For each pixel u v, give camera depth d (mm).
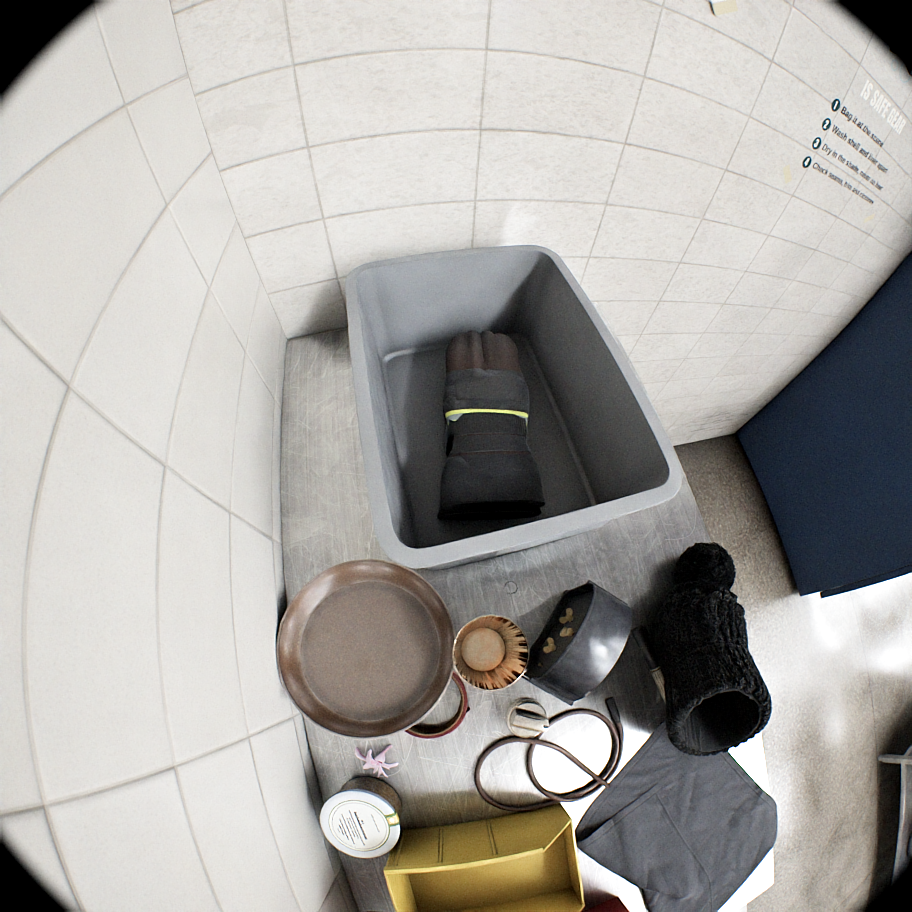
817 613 1263
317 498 487
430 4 203
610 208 500
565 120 359
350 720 338
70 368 138
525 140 385
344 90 282
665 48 248
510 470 429
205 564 271
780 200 465
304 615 408
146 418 217
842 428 1004
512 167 422
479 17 224
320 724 318
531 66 287
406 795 335
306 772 323
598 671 285
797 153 361
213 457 319
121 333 187
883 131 244
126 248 180
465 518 469
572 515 314
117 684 134
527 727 347
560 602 433
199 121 246
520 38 252
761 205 483
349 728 326
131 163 161
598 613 307
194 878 104
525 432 452
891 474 799
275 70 234
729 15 177
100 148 121
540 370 587
